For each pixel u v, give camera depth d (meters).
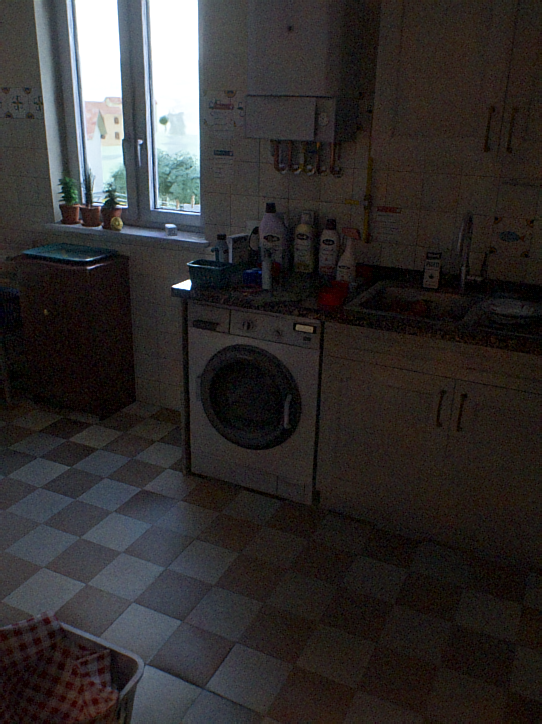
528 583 2.369
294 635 2.107
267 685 1.921
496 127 2.203
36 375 3.576
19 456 3.131
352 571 2.407
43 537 2.551
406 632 2.131
